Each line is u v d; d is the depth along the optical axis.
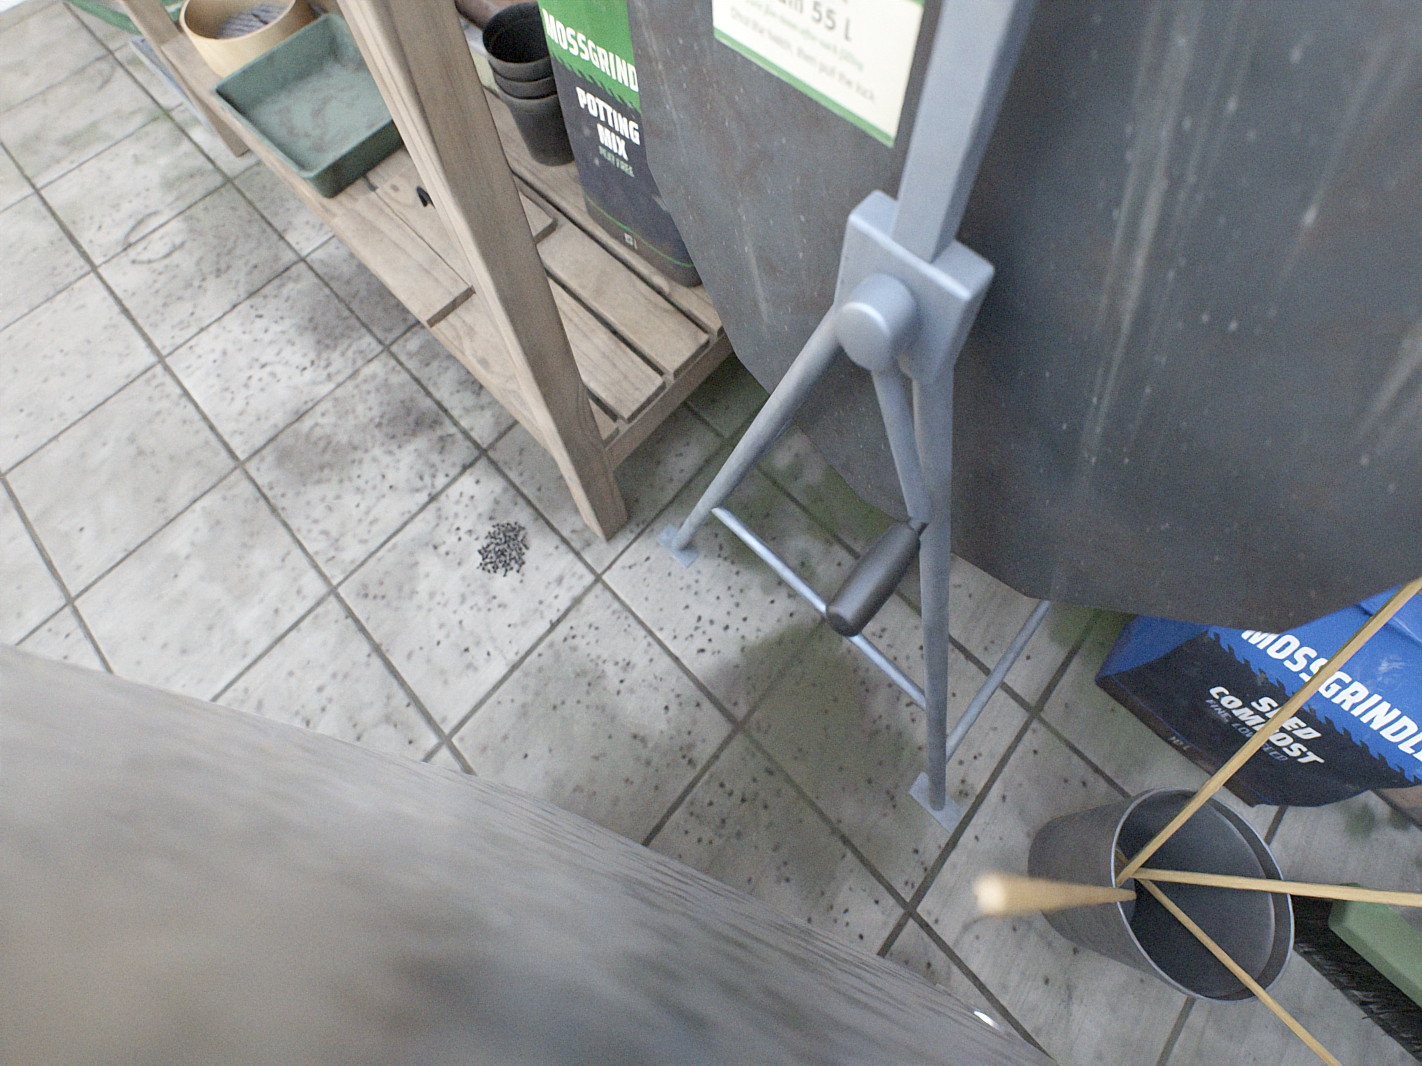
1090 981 0.792
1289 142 0.201
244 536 1.059
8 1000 0.069
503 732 0.928
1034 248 0.287
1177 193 0.232
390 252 0.977
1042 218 0.275
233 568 1.038
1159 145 0.227
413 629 0.990
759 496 1.060
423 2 0.396
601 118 0.807
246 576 1.032
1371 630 0.511
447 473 1.095
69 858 0.106
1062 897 0.221
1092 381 0.308
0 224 1.357
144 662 0.982
